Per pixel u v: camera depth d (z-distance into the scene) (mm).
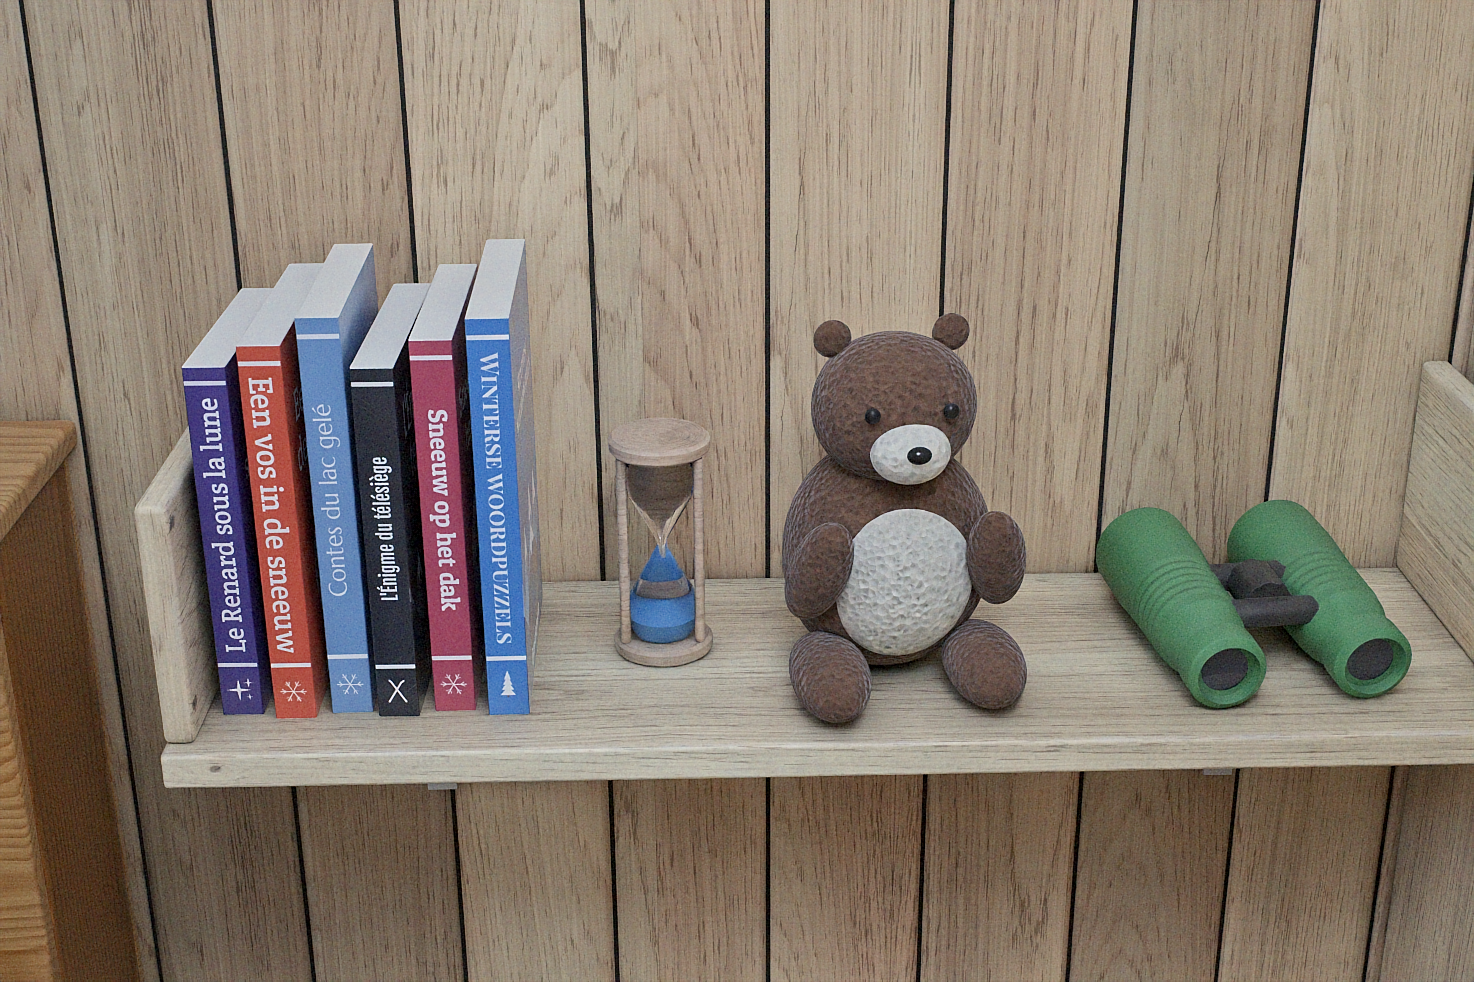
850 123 1074
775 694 1040
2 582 1025
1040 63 1064
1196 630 1023
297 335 945
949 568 1010
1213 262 1109
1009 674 1003
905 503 1006
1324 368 1136
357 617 1003
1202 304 1119
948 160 1087
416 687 1014
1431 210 1101
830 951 1281
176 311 1105
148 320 1106
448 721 1016
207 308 1105
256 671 1013
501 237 1093
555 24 1050
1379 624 1015
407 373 990
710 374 1128
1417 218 1103
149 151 1070
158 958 1275
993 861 1258
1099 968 1292
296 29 1048
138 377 1119
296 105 1063
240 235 1090
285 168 1076
